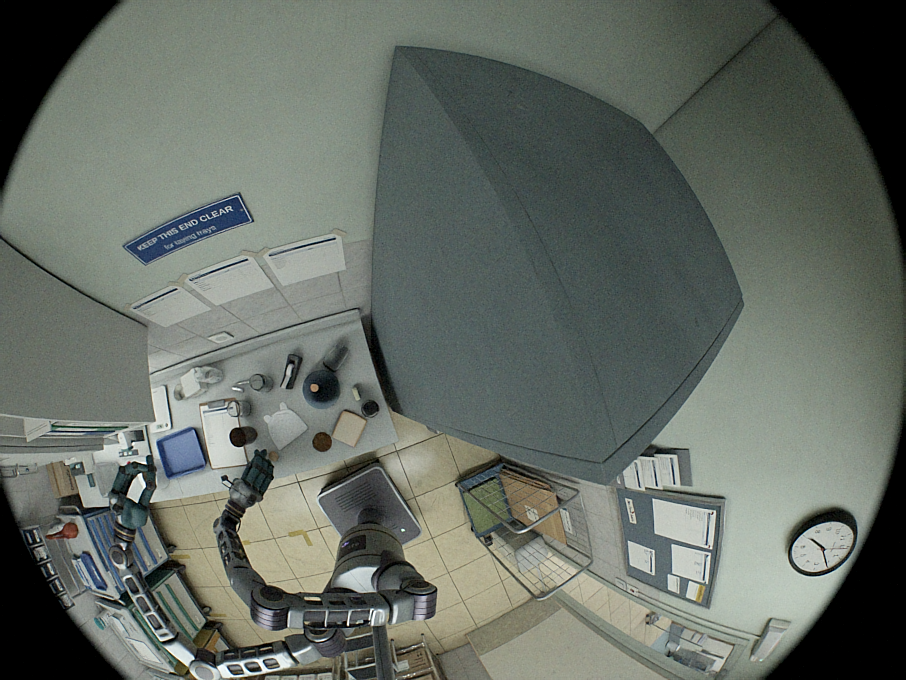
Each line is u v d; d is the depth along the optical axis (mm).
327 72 221
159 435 764
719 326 243
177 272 415
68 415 139
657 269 207
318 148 344
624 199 224
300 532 1538
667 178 324
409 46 215
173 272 406
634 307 178
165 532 1072
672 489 668
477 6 169
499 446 281
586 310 159
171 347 681
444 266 281
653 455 725
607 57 249
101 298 283
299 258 621
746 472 390
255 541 1391
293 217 476
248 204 380
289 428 992
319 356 1118
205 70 123
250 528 1413
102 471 522
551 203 178
